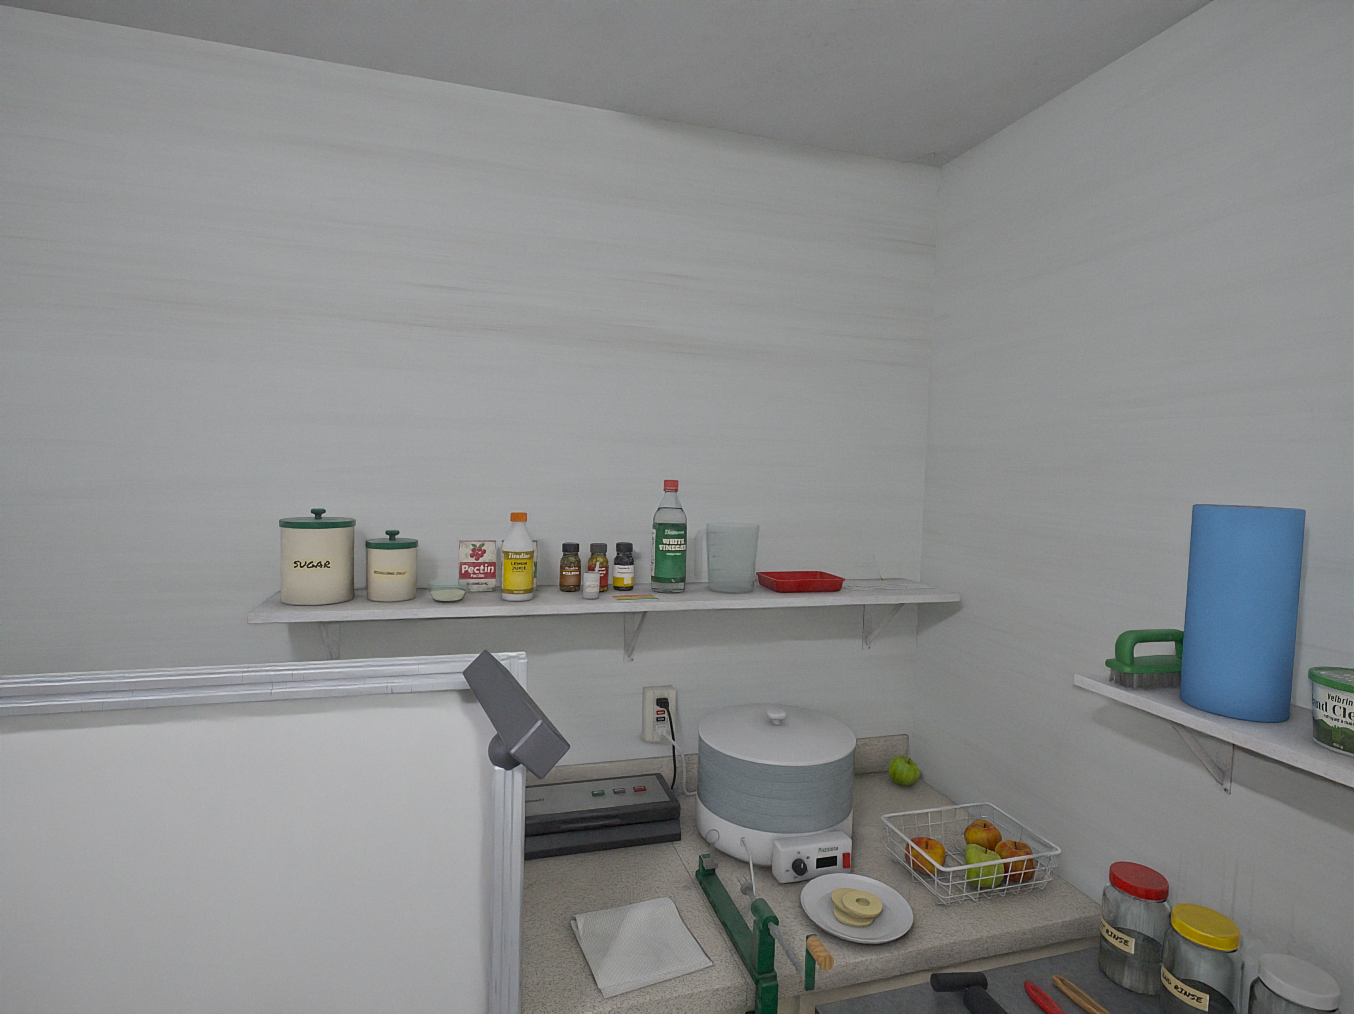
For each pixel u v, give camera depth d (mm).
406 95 1425
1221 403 1111
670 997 1032
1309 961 987
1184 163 1174
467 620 1521
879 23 1214
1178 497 1176
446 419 1484
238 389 1373
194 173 1331
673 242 1599
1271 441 1042
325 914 780
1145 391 1236
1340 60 966
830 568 1762
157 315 1328
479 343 1494
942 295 1765
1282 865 1021
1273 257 1043
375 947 797
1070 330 1390
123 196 1302
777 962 1109
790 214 1675
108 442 1318
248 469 1386
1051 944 1255
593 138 1535
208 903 746
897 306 1770
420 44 1316
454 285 1473
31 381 1279
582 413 1564
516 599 1365
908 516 1816
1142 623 1235
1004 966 1173
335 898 782
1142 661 1078
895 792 1708
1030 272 1491
